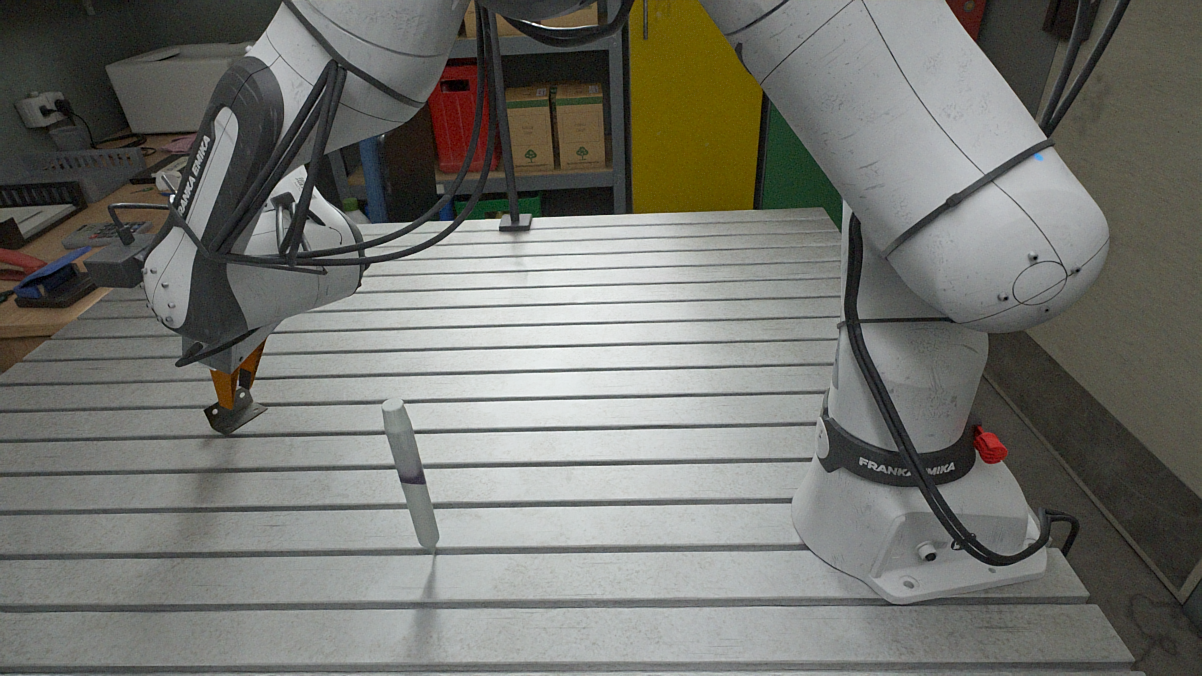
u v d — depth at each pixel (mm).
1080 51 1603
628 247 1213
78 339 1044
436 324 1017
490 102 513
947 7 389
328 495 724
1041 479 1723
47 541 689
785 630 564
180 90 2084
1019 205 360
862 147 402
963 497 562
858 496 575
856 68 378
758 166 2262
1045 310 376
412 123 1726
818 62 382
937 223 385
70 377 944
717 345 931
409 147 1714
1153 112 1404
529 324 1007
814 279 1087
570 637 569
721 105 2068
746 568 619
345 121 463
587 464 754
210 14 2367
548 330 987
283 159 449
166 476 762
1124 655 532
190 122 2138
